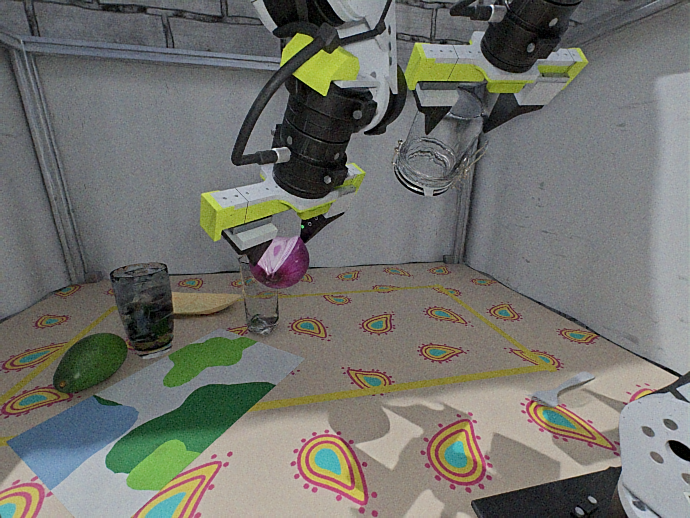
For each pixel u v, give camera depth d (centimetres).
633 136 52.4
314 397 41.8
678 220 46.9
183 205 84.9
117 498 28.7
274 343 54.7
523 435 36.3
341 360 50.1
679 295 47.4
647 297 51.2
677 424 16.4
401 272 94.1
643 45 50.3
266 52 83.7
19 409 39.1
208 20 79.0
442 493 29.6
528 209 75.5
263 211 26.0
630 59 52.3
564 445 35.0
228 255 91.9
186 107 78.0
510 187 81.6
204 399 41.1
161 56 70.6
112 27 75.6
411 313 67.0
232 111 80.4
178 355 50.7
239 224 24.9
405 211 98.1
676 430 16.5
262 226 27.1
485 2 91.3
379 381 45.2
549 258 70.7
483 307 70.5
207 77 76.8
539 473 31.7
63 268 78.8
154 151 79.8
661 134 48.5
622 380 46.2
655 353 50.8
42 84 70.5
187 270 89.9
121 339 46.0
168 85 76.2
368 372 47.2
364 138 88.8
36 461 32.2
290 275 33.2
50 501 28.4
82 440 34.7
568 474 31.7
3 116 64.6
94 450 33.5
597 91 58.1
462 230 100.9
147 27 76.9
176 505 28.2
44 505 28.1
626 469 18.9
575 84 62.6
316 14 19.4
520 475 31.5
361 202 94.2
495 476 31.3
